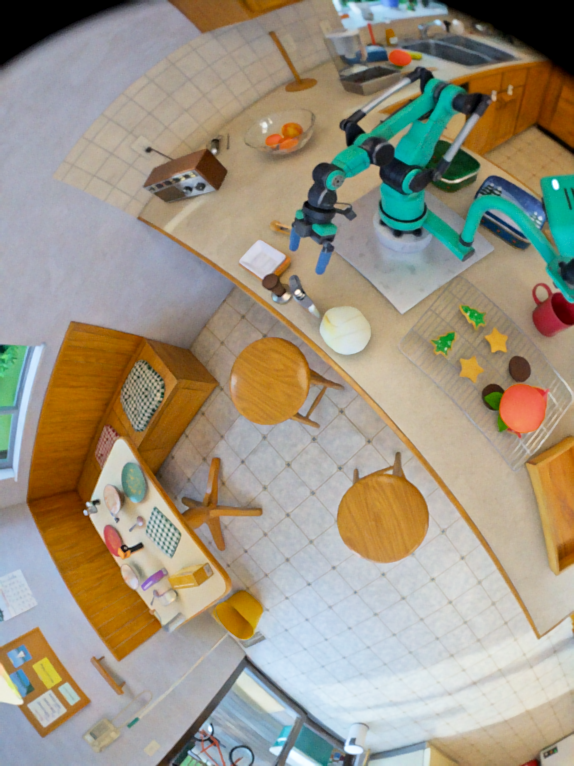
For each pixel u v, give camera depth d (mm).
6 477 1248
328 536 1663
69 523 1763
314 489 1647
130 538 1290
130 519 1259
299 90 379
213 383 1693
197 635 1965
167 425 1660
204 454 1916
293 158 507
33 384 1009
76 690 1016
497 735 1292
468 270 437
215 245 665
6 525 1316
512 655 1246
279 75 326
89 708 993
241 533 1908
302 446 1631
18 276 576
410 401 560
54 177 354
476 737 1386
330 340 527
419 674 1554
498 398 453
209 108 422
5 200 282
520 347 429
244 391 1025
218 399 1799
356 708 1818
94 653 1289
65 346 1026
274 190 559
